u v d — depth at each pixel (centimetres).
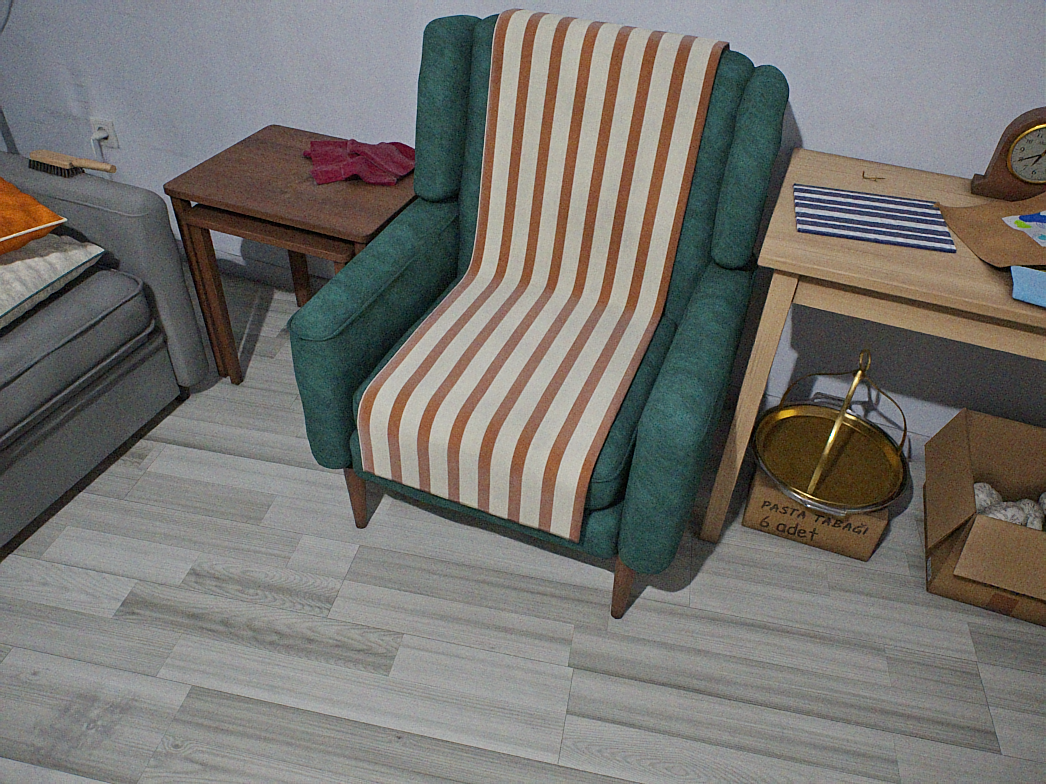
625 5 164.2
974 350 180.2
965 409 177.2
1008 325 125.5
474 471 139.4
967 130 154.6
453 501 151.1
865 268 128.0
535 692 148.0
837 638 159.9
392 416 140.9
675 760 139.2
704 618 162.2
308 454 193.9
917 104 155.1
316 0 189.1
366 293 148.3
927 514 169.6
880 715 147.4
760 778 137.4
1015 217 141.4
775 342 141.6
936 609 166.4
